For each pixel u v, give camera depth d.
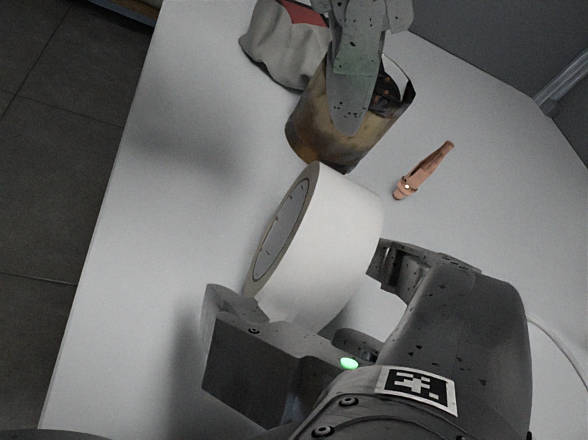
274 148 0.361
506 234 0.467
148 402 0.198
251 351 0.129
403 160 0.456
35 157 1.168
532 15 0.747
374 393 0.076
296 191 0.263
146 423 0.192
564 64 0.831
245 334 0.130
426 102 0.589
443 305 0.119
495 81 0.830
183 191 0.285
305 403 0.124
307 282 0.204
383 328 0.296
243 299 0.160
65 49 1.480
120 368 0.201
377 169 0.420
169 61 0.365
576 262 0.510
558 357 0.375
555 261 0.485
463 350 0.103
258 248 0.277
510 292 0.134
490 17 0.745
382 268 0.217
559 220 0.563
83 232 1.103
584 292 0.473
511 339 0.107
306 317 0.218
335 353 0.129
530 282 0.430
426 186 0.446
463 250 0.406
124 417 0.189
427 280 0.138
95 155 1.269
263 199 0.317
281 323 0.144
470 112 0.651
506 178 0.562
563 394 0.347
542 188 0.603
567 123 0.833
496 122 0.681
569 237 0.545
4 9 1.456
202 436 0.200
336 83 0.137
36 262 1.001
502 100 0.774
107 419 0.186
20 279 0.961
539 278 0.443
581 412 0.344
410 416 0.068
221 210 0.291
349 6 0.114
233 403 0.132
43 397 0.848
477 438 0.067
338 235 0.204
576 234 0.562
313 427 0.066
